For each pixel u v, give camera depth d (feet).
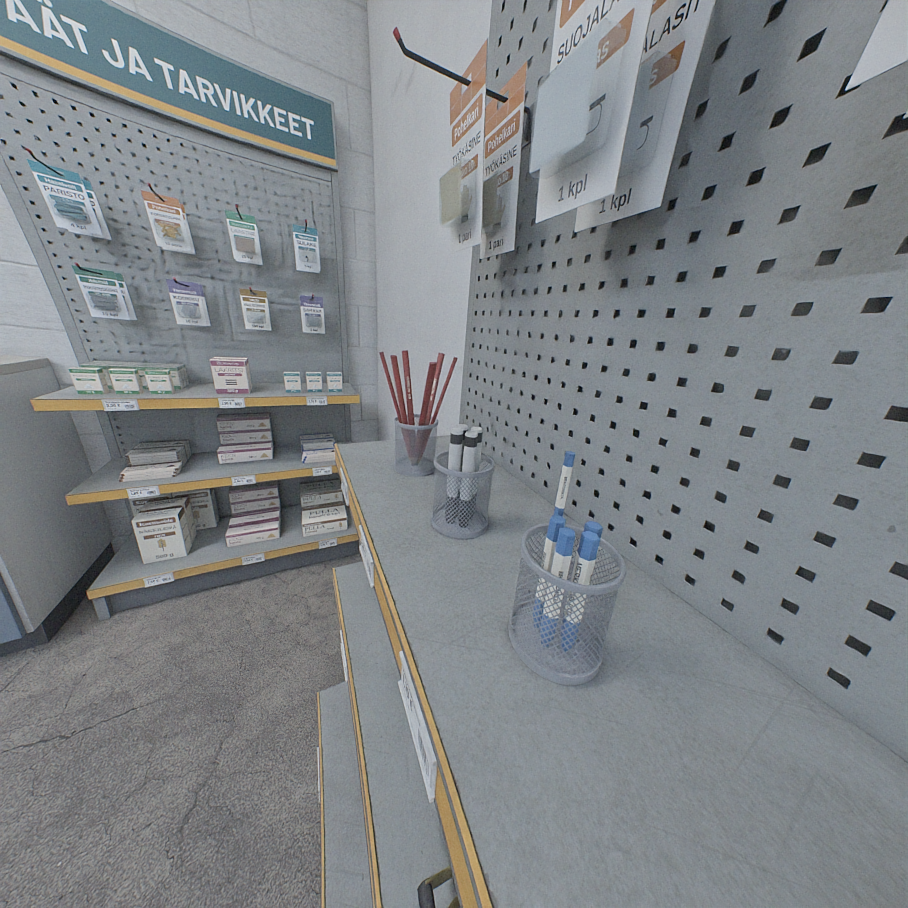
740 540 1.065
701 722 0.865
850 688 0.919
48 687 3.690
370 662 2.055
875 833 0.748
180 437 5.020
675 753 0.800
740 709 0.907
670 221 1.173
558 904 0.602
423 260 3.599
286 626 4.315
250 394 4.478
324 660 3.931
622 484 1.569
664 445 1.378
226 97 4.108
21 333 4.241
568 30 1.080
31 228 3.933
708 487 1.126
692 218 1.115
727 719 0.880
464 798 0.695
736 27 1.028
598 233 1.426
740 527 1.061
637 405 1.322
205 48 3.964
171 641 4.100
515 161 1.640
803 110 0.911
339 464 2.204
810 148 0.899
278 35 4.297
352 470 2.044
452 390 3.215
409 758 1.648
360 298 5.515
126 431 4.758
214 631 4.223
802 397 0.919
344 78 4.625
